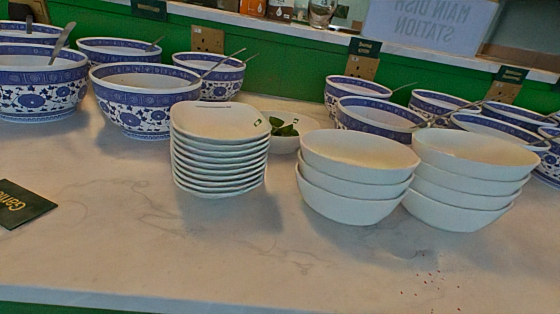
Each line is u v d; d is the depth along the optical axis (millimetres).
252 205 358
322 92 814
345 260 302
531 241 393
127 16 709
